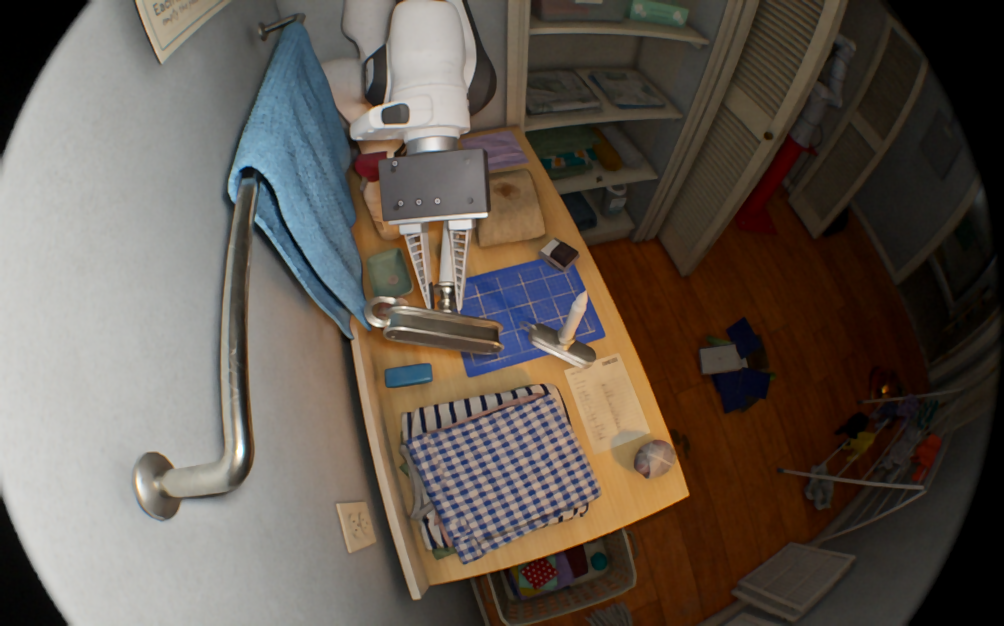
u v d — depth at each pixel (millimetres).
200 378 242
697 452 1493
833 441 1431
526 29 761
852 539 930
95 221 134
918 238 1432
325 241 332
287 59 299
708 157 1344
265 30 395
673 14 825
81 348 116
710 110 1131
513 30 756
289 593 244
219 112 319
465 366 749
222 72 316
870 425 1429
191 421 215
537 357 754
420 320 415
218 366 274
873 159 1194
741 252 1936
